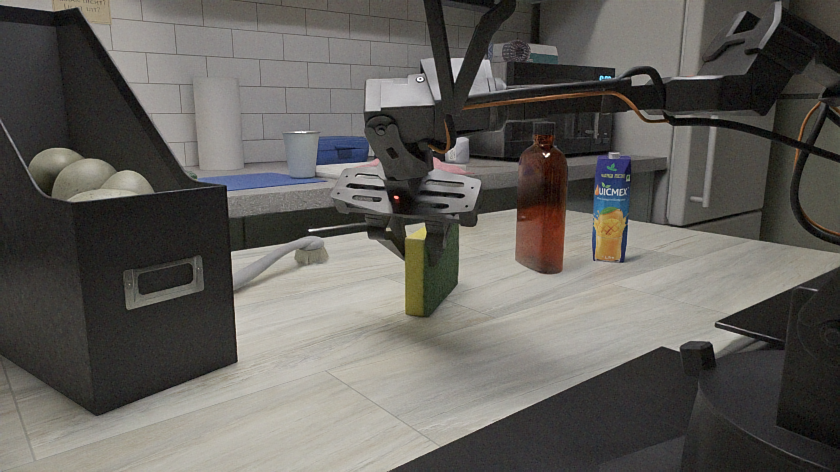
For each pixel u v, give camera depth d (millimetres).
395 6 1955
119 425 452
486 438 385
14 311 537
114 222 456
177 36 1565
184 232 502
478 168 1607
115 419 460
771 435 236
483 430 394
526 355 579
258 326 653
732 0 1946
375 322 666
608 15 2103
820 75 523
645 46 2009
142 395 492
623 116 2105
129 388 482
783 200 2570
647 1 1985
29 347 529
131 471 395
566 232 1148
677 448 359
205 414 467
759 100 474
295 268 887
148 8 1514
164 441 430
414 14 2006
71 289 455
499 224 1225
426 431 443
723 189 2124
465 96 368
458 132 526
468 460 361
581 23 2192
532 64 1766
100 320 457
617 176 889
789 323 234
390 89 509
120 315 468
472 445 377
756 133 530
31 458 411
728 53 522
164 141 575
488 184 1492
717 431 255
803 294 229
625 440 384
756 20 530
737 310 711
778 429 241
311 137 1330
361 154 1734
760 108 475
